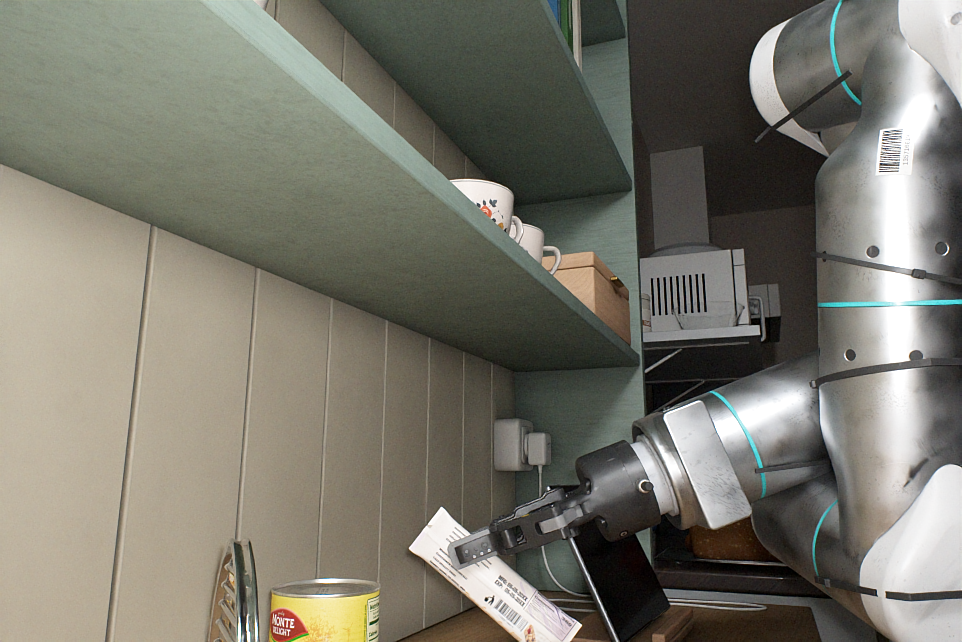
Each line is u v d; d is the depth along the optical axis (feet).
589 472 1.919
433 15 2.454
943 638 1.491
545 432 3.866
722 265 5.894
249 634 1.121
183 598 1.652
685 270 5.999
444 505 3.004
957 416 1.527
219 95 1.076
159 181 1.395
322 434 2.218
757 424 1.875
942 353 1.523
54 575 1.362
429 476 2.893
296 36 2.250
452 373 3.186
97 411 1.477
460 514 3.151
